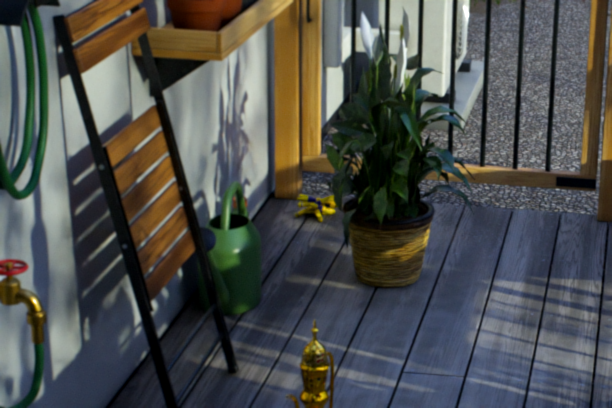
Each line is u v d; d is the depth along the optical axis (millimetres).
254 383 3567
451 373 3676
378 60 4059
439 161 3937
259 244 3958
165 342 3754
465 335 3894
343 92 5960
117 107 3346
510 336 3904
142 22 3309
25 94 2832
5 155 2762
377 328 3905
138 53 3409
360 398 3522
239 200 4059
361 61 6304
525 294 4177
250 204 4604
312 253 4382
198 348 3732
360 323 3965
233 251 3874
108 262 3361
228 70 4242
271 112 4787
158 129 3649
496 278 4277
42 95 2759
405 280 4166
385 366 3693
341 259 4349
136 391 3494
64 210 3073
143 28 3309
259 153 4670
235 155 4385
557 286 4245
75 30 2954
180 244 3407
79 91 2983
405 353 3770
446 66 5877
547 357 3794
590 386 3651
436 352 3786
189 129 3907
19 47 2789
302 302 4039
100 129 3248
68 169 3079
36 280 2953
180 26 3424
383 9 5769
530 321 4003
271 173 4848
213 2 3407
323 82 5559
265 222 4605
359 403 3498
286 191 4802
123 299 3482
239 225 4054
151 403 3441
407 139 4054
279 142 4750
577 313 4070
